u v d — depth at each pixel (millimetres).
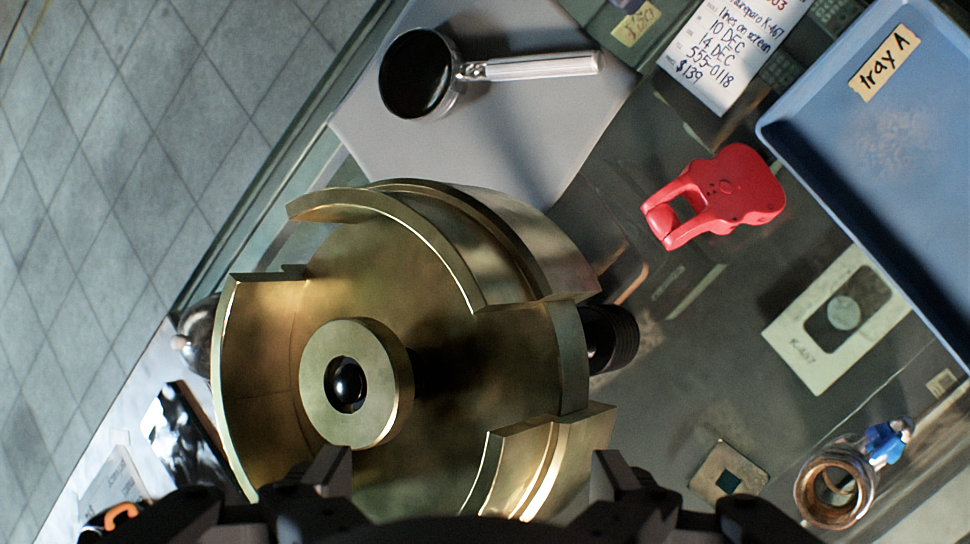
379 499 373
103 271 2441
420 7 629
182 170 2225
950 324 429
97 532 769
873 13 432
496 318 339
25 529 2784
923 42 435
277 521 156
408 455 364
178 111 2239
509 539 85
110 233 2420
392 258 368
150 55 2320
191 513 155
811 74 448
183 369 785
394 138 642
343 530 140
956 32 408
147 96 2322
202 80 2183
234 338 371
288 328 399
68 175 2564
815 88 468
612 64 544
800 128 476
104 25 2466
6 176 2821
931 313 433
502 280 307
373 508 375
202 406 770
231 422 366
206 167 2168
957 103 426
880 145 450
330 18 1928
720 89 504
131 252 2357
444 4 617
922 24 435
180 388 788
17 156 2773
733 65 500
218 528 163
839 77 462
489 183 596
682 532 168
